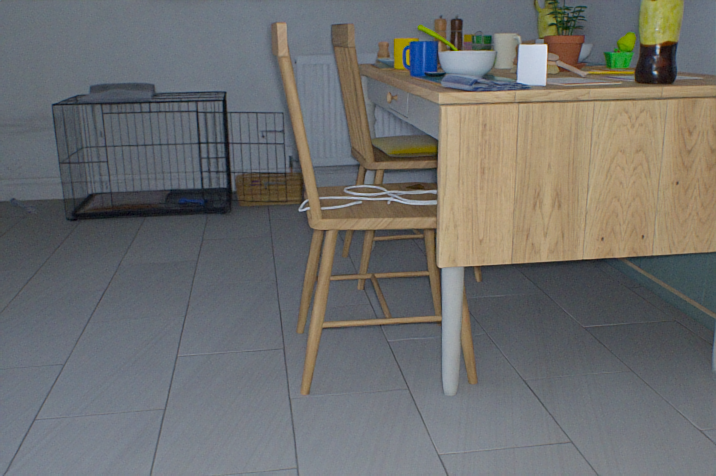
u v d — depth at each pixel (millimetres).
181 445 1622
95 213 3573
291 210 3710
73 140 3970
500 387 1861
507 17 4124
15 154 3947
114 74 3909
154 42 3894
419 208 1823
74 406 1796
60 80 3879
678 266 2291
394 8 4023
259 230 3348
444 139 1559
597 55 3609
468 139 1567
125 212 3592
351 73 2448
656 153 1637
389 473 1508
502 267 2786
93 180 4026
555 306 2392
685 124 1628
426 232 2126
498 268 2775
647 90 1622
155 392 1860
